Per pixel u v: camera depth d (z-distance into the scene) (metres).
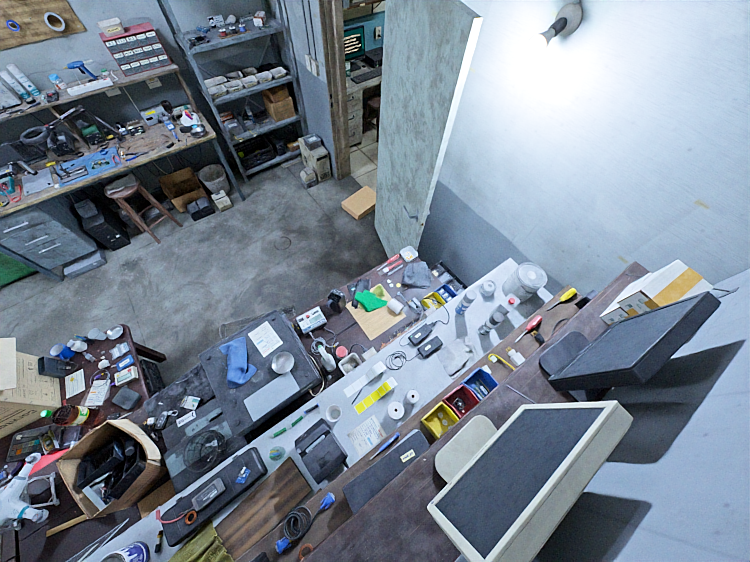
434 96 1.307
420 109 1.465
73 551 1.176
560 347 0.932
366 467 1.041
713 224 0.922
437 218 2.182
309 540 0.935
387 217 2.570
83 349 1.852
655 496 0.450
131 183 2.546
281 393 1.242
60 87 2.160
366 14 3.223
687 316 0.627
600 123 1.041
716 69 0.760
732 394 0.516
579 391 0.864
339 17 2.186
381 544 0.689
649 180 1.006
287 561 0.908
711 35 0.738
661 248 1.078
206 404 1.398
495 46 1.207
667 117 0.888
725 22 0.710
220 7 2.469
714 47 0.744
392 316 1.744
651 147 0.956
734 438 0.437
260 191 3.381
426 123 1.445
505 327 1.532
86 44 2.168
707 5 0.719
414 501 0.733
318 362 1.599
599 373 0.639
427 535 0.699
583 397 0.856
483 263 2.000
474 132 1.516
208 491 1.078
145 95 2.605
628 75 0.913
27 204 2.119
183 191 3.263
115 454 1.177
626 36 0.871
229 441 1.295
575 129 1.119
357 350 1.638
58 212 2.455
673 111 0.870
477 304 1.597
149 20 2.275
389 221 2.543
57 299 2.630
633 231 1.129
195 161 3.300
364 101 4.068
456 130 1.608
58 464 1.143
